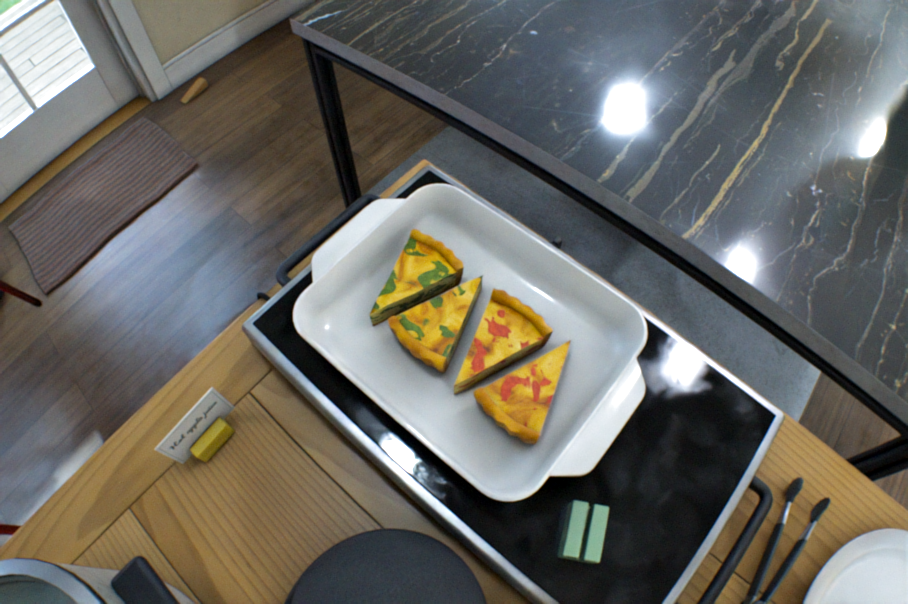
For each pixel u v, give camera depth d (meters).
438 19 0.882
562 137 0.725
